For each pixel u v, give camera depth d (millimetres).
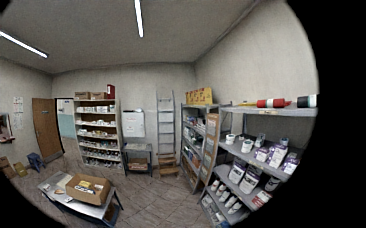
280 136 295
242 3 401
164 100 2256
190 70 2328
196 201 723
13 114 872
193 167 1276
